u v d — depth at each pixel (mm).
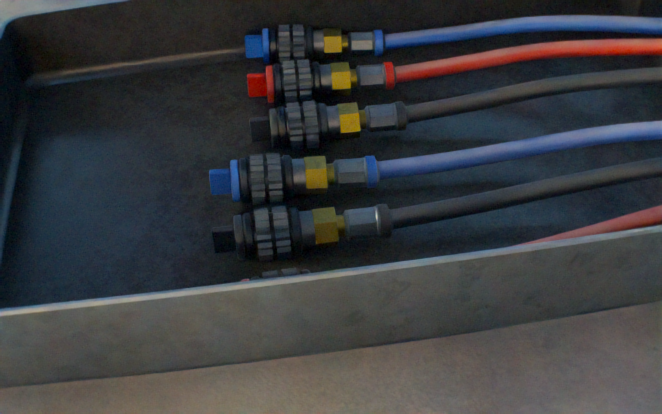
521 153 368
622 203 361
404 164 366
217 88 430
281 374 309
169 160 392
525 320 315
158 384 307
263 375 309
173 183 380
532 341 315
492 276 295
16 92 424
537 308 311
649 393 295
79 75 443
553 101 414
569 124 401
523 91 389
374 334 307
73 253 351
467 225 355
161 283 338
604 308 318
